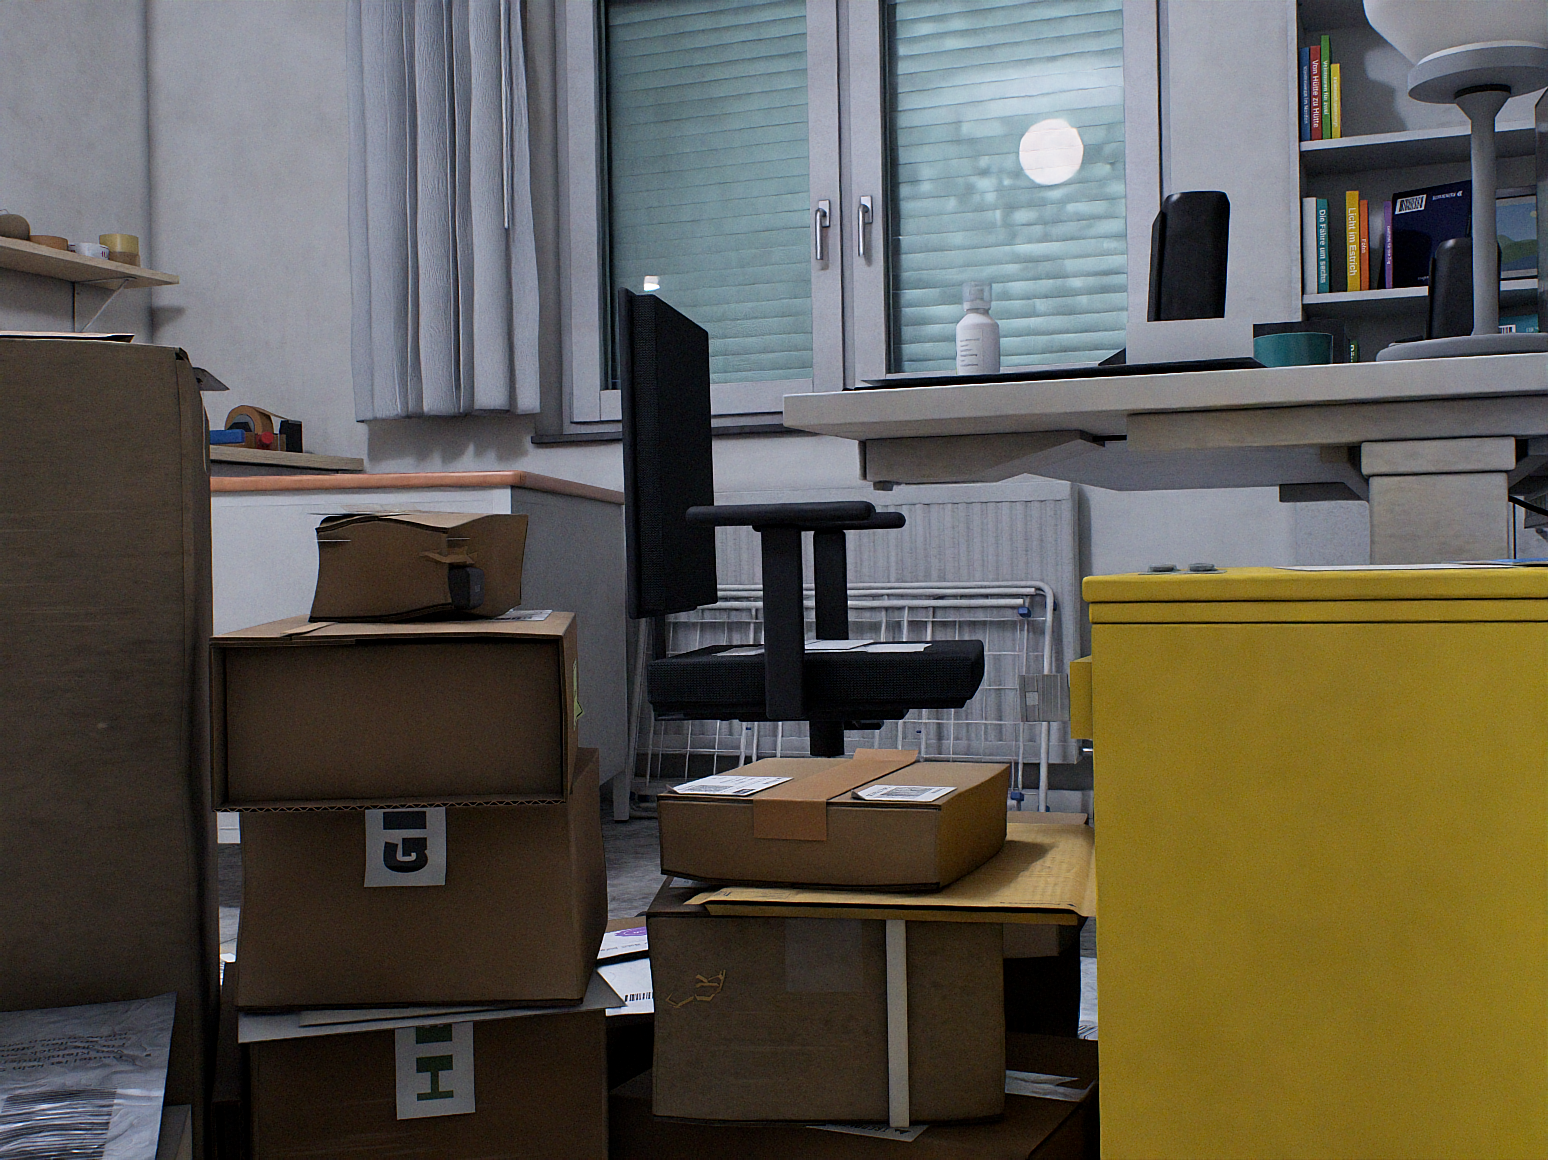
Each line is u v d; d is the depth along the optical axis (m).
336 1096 1.062
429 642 0.972
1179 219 1.513
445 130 4.285
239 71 4.685
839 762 1.271
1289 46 3.422
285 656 0.962
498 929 1.037
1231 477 2.381
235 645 0.938
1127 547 3.838
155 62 4.786
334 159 4.578
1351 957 0.755
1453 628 0.739
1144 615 0.787
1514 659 0.730
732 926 1.073
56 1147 0.772
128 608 1.041
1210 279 1.509
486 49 4.186
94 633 1.035
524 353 4.278
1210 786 0.776
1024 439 1.444
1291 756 0.763
